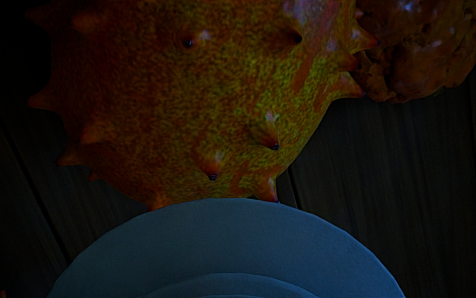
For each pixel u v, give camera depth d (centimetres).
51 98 27.2
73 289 11.2
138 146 25.8
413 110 42.0
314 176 40.5
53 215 34.2
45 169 33.1
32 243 34.3
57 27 26.5
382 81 36.8
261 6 24.2
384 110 41.0
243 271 11.0
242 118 25.1
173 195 27.0
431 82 37.7
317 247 11.1
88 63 25.4
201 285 10.5
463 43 37.2
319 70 25.7
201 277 10.6
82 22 24.5
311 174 40.4
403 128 42.2
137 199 28.3
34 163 32.8
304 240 11.1
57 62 26.7
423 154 43.7
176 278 11.0
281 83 25.1
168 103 24.8
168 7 24.1
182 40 23.6
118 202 35.5
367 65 36.0
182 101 24.7
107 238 11.1
